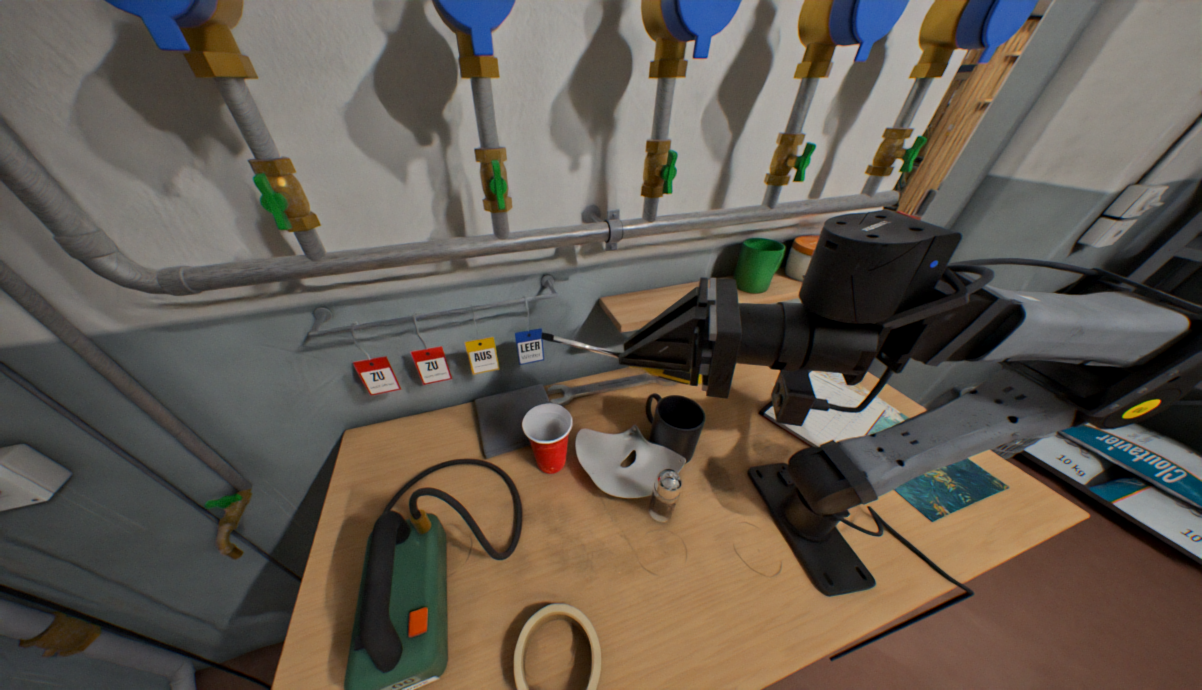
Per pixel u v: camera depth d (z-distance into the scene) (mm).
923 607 1134
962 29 444
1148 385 288
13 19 302
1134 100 964
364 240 490
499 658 388
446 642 384
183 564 759
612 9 422
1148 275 1173
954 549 475
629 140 520
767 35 492
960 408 377
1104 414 311
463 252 439
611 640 400
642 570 459
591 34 431
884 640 1067
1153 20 917
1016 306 252
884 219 233
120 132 360
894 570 455
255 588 889
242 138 390
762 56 507
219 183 407
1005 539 485
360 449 622
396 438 641
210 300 475
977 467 578
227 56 284
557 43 425
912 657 1035
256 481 685
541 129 476
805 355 279
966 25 439
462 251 438
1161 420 1420
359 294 532
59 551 639
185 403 548
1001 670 1009
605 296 680
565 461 597
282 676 378
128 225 404
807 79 452
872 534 433
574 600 432
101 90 340
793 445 619
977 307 250
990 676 999
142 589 766
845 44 405
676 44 374
